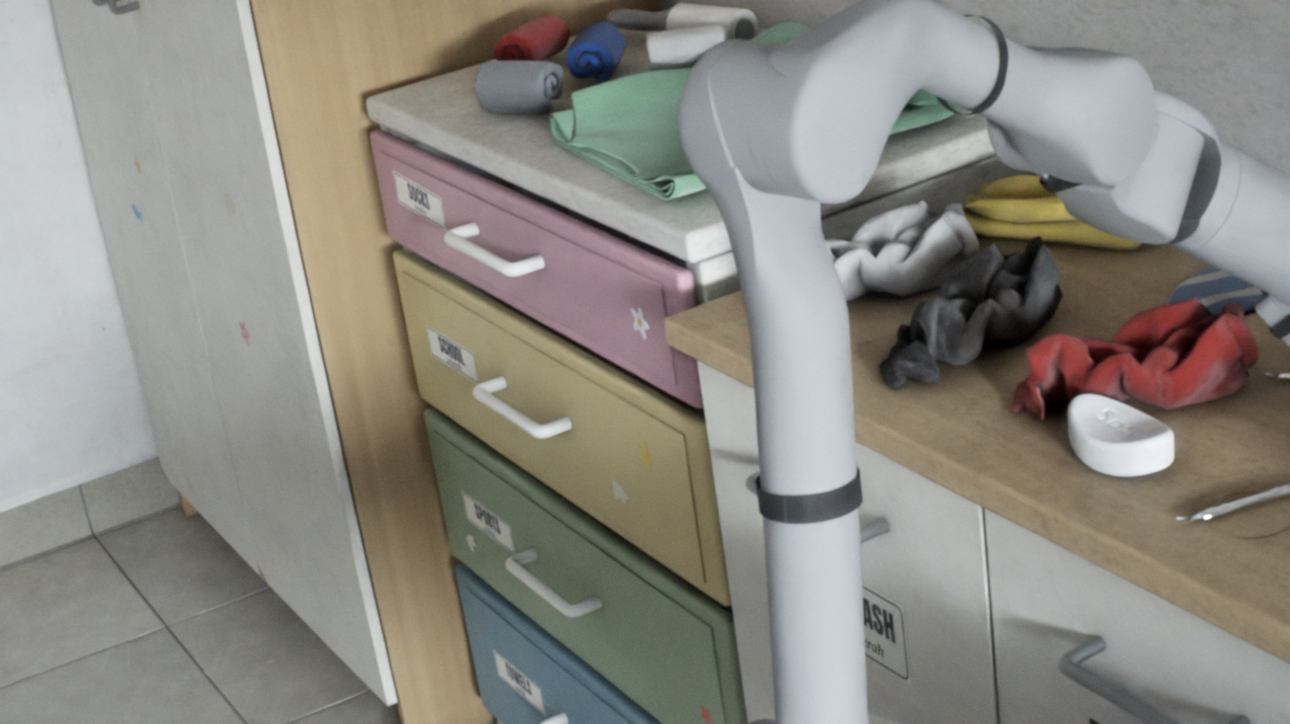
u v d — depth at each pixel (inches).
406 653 107.48
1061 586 55.36
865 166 35.35
